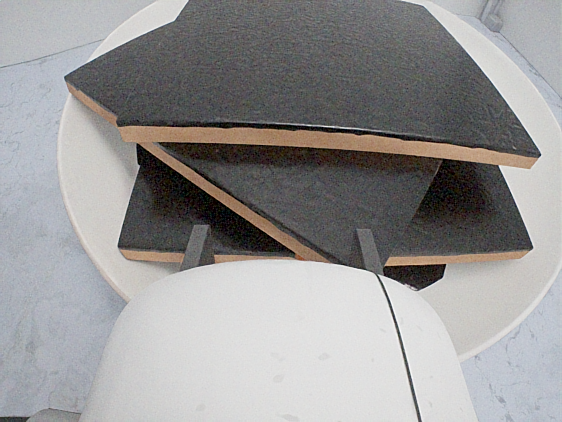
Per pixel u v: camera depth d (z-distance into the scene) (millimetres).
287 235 118
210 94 138
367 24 205
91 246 132
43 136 244
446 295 161
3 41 276
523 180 197
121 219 163
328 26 195
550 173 183
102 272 126
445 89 162
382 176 134
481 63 250
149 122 126
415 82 162
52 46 299
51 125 251
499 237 148
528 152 139
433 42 203
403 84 158
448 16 262
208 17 192
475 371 170
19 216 205
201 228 88
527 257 156
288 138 135
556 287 198
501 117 154
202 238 85
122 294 123
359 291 55
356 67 163
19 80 285
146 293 59
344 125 132
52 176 224
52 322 171
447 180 167
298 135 134
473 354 116
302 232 114
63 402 148
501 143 139
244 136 134
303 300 51
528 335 180
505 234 149
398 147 140
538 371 168
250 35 177
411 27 215
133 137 132
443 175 169
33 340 163
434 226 149
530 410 157
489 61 245
